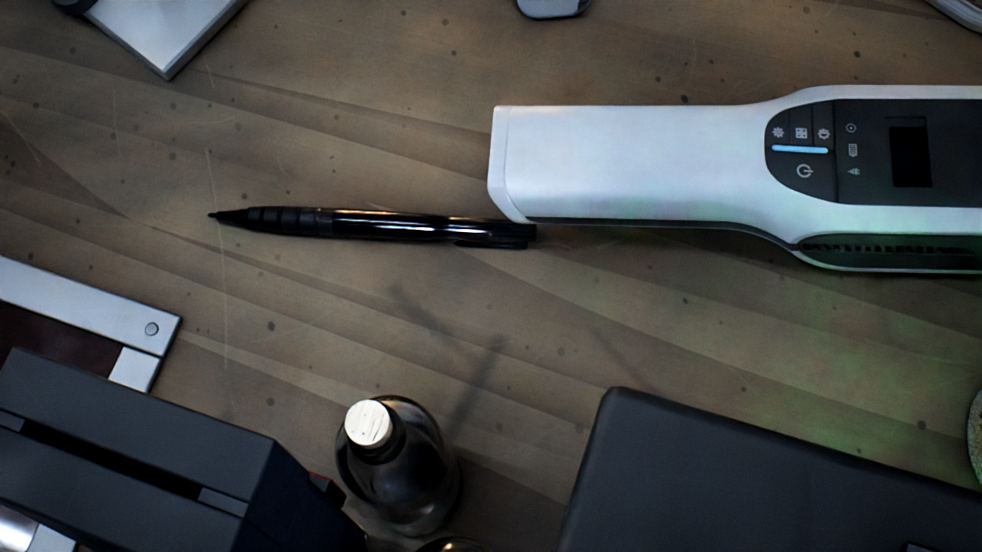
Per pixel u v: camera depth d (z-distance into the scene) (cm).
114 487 36.6
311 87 65.6
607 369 56.5
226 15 67.8
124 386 38.1
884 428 53.6
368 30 66.9
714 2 64.9
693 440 43.0
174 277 61.5
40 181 65.1
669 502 42.1
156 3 68.2
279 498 37.8
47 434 39.2
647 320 57.3
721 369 55.8
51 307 61.1
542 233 60.0
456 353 57.7
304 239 61.5
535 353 57.3
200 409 58.0
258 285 60.7
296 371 58.3
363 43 66.5
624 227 59.6
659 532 41.7
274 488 37.3
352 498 55.2
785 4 64.3
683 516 41.8
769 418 54.4
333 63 66.2
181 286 61.2
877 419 53.8
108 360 59.4
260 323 59.7
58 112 67.0
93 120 66.4
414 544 53.9
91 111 66.7
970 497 41.0
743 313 56.8
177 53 66.5
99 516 36.2
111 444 37.2
